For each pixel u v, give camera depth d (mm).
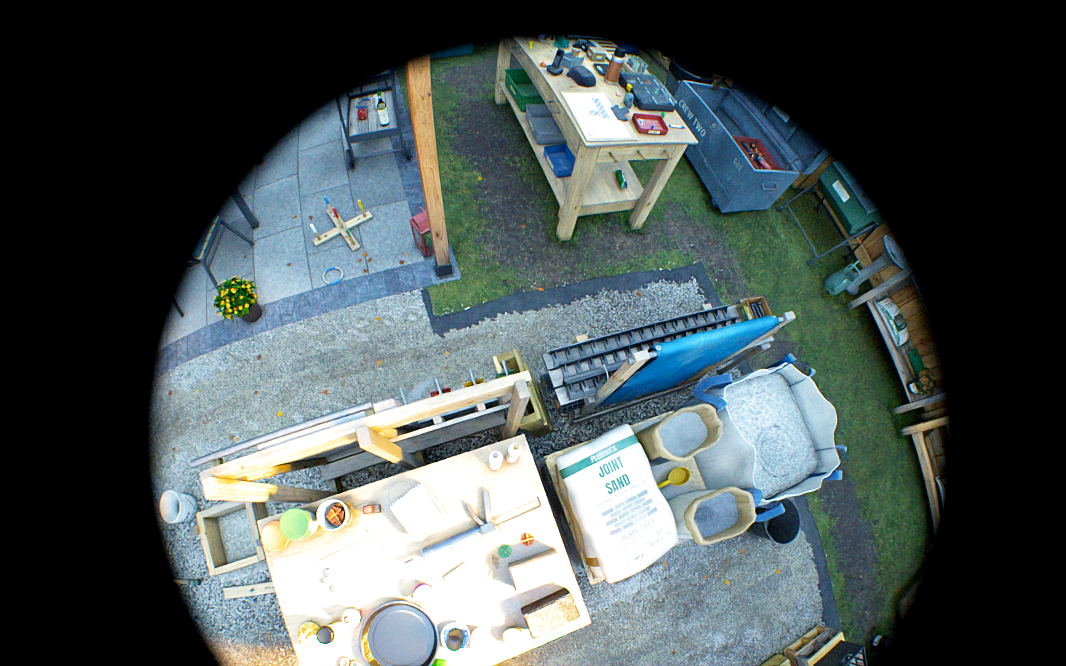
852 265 2769
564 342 2437
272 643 1767
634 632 2132
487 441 2216
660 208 2844
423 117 1284
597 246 2644
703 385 1834
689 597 2234
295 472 1979
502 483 1420
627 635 2121
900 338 2741
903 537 2643
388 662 1215
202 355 1993
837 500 2587
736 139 2679
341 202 2367
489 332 2355
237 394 1995
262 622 1781
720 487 1924
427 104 1231
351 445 1711
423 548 1321
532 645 1318
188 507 1729
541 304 2458
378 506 1293
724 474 1863
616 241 2684
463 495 1385
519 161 2697
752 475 1678
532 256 2528
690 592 2241
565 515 1743
